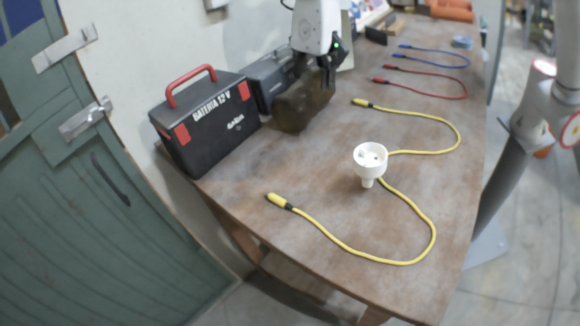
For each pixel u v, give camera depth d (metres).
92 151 0.418
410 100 0.447
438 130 0.359
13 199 0.251
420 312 0.150
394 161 0.332
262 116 0.508
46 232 0.312
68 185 0.372
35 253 0.275
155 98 0.505
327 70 0.425
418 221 0.242
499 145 1.158
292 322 0.716
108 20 0.379
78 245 0.384
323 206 0.299
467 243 0.192
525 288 0.429
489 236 0.739
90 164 0.416
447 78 0.482
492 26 1.204
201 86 0.416
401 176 0.306
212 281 0.792
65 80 0.334
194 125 0.356
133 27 0.426
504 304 0.438
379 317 0.288
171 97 0.360
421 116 0.399
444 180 0.277
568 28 0.198
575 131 0.248
